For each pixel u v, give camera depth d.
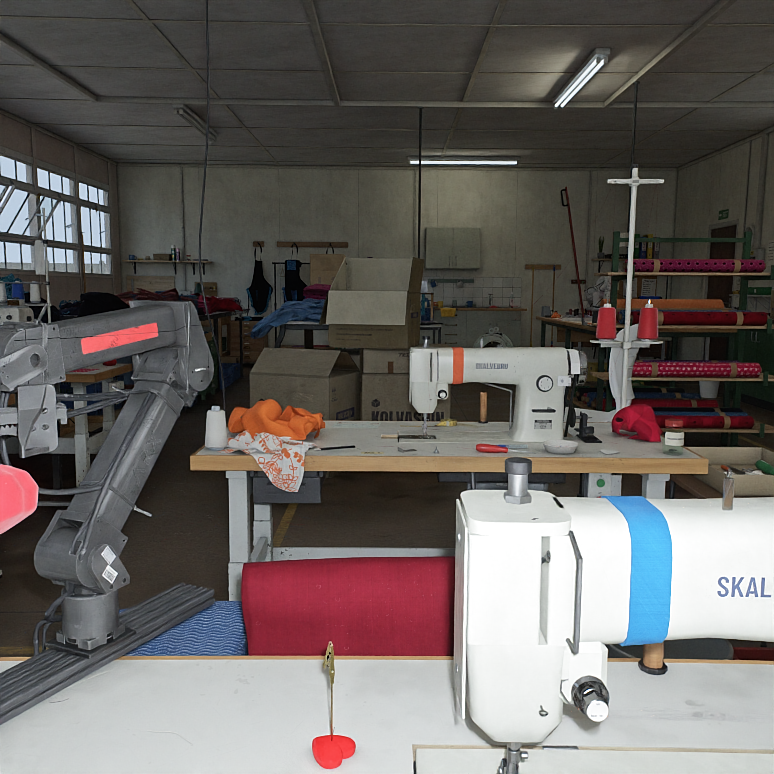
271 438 2.067
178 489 4.558
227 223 11.789
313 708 0.808
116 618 0.909
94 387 5.310
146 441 0.940
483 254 11.867
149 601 1.030
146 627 0.953
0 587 3.083
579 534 0.579
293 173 11.702
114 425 0.952
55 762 0.720
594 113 8.143
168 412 0.973
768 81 6.929
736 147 9.781
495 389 9.187
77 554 0.845
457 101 7.639
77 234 10.221
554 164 11.392
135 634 0.930
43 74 6.877
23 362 0.759
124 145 10.244
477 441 2.216
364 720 0.787
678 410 5.686
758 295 8.616
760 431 5.398
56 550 0.857
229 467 2.008
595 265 11.897
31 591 3.042
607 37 5.710
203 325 11.242
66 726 0.777
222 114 8.319
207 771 0.705
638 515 0.594
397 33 5.633
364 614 1.021
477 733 0.766
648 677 0.880
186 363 0.974
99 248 10.981
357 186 11.731
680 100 7.596
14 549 3.521
